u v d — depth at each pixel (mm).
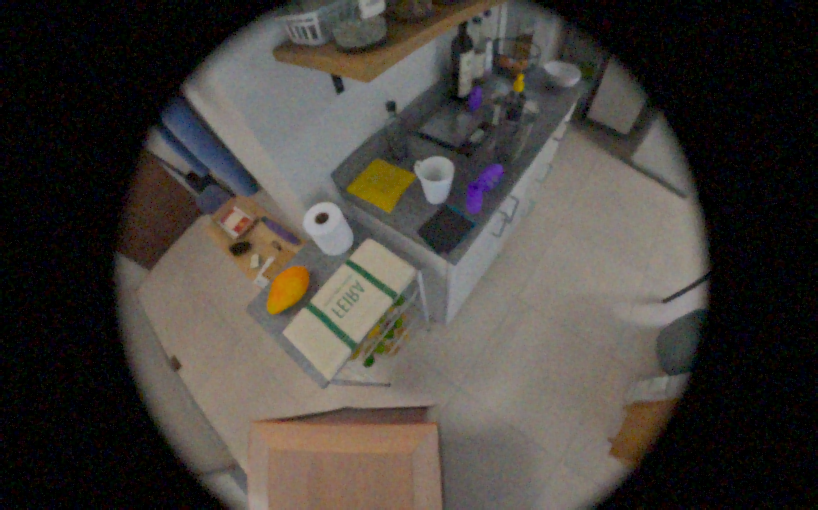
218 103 465
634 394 1137
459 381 1343
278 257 1095
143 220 1650
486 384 1323
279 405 1377
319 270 714
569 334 1376
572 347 1347
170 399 1250
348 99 620
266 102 467
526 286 1515
